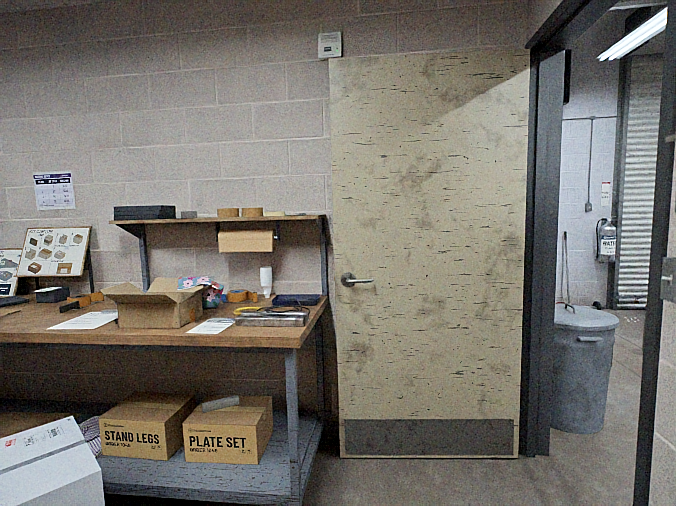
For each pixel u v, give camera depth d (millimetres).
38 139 2354
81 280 2433
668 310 980
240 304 2040
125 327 1672
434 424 2095
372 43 2039
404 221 1972
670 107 947
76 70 2270
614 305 4938
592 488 1877
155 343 1571
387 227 1980
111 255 2385
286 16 2078
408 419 2098
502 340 2025
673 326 964
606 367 2273
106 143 2301
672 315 967
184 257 2324
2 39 2306
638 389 2848
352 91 1907
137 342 1581
